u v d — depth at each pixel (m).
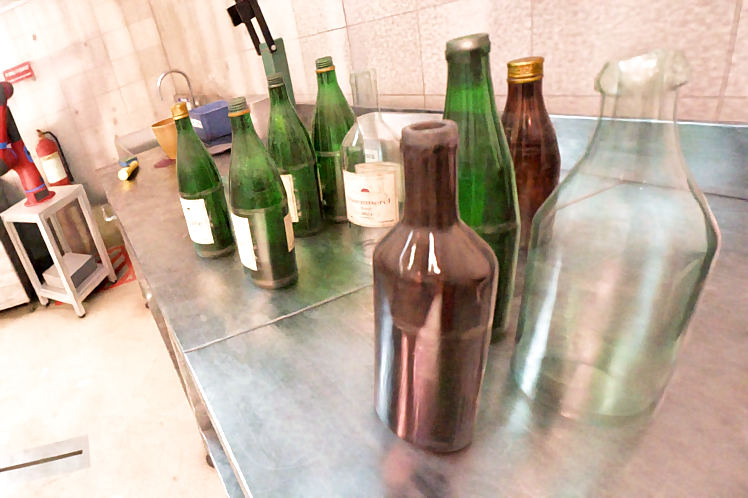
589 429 0.211
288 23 1.043
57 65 2.360
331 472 0.267
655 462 0.180
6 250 2.138
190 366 0.439
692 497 0.159
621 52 0.377
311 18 0.938
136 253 0.784
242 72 1.443
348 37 0.837
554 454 0.210
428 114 0.612
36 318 2.197
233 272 0.585
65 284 1.963
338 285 0.459
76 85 2.400
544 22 0.447
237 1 0.794
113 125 2.483
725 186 0.303
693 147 0.320
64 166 2.442
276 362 0.391
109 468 1.123
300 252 0.560
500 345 0.294
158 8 2.109
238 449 0.318
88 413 1.376
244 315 0.484
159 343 1.603
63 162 2.564
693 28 0.310
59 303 2.266
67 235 2.737
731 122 0.290
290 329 0.427
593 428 0.210
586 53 0.412
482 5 0.521
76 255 2.294
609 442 0.200
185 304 0.559
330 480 0.262
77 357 1.723
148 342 1.638
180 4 1.778
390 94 0.775
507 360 0.280
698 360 0.210
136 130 2.493
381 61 0.767
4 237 2.196
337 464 0.270
